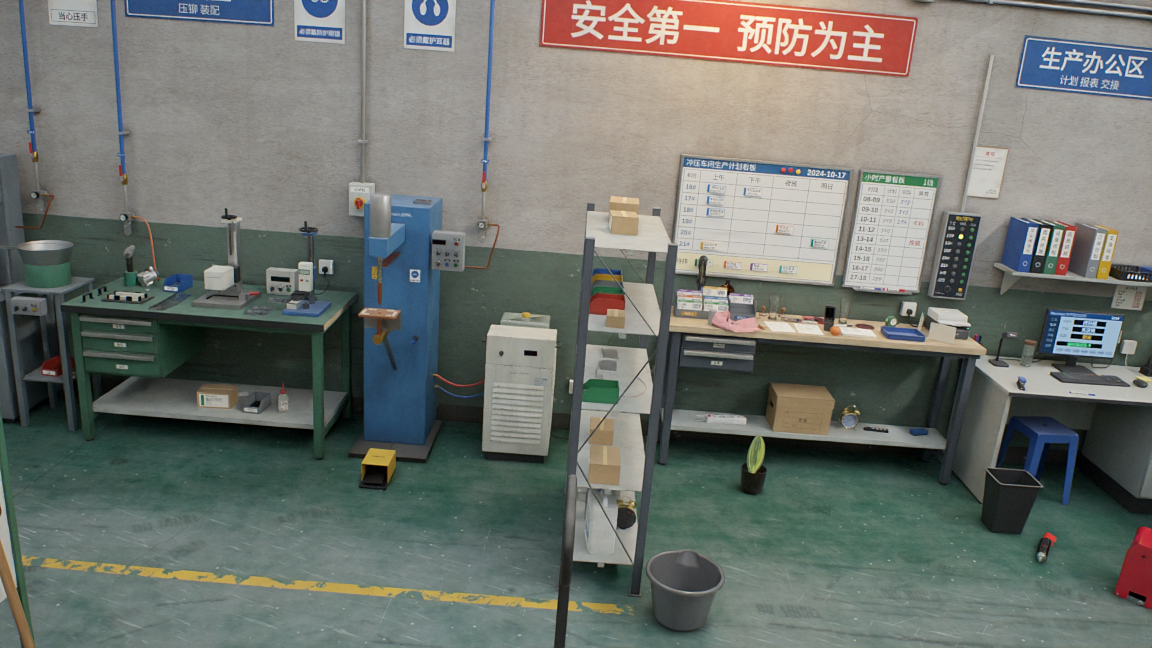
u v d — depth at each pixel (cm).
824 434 536.2
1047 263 514.0
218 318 477.3
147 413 504.2
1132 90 507.4
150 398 522.3
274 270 523.6
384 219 443.8
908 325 546.6
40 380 507.9
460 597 387.5
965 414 545.1
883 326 526.1
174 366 508.0
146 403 514.7
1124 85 506.6
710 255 538.6
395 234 464.6
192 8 500.1
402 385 517.8
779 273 541.5
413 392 519.0
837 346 512.6
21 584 280.1
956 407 524.6
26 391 525.7
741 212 530.5
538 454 521.2
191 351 529.7
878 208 528.8
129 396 522.6
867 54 503.5
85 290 520.5
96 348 487.2
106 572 382.4
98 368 490.8
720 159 521.0
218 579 385.1
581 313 360.0
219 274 490.7
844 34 500.4
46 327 527.7
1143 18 493.6
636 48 504.2
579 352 365.0
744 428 537.6
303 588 384.2
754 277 542.1
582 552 405.9
